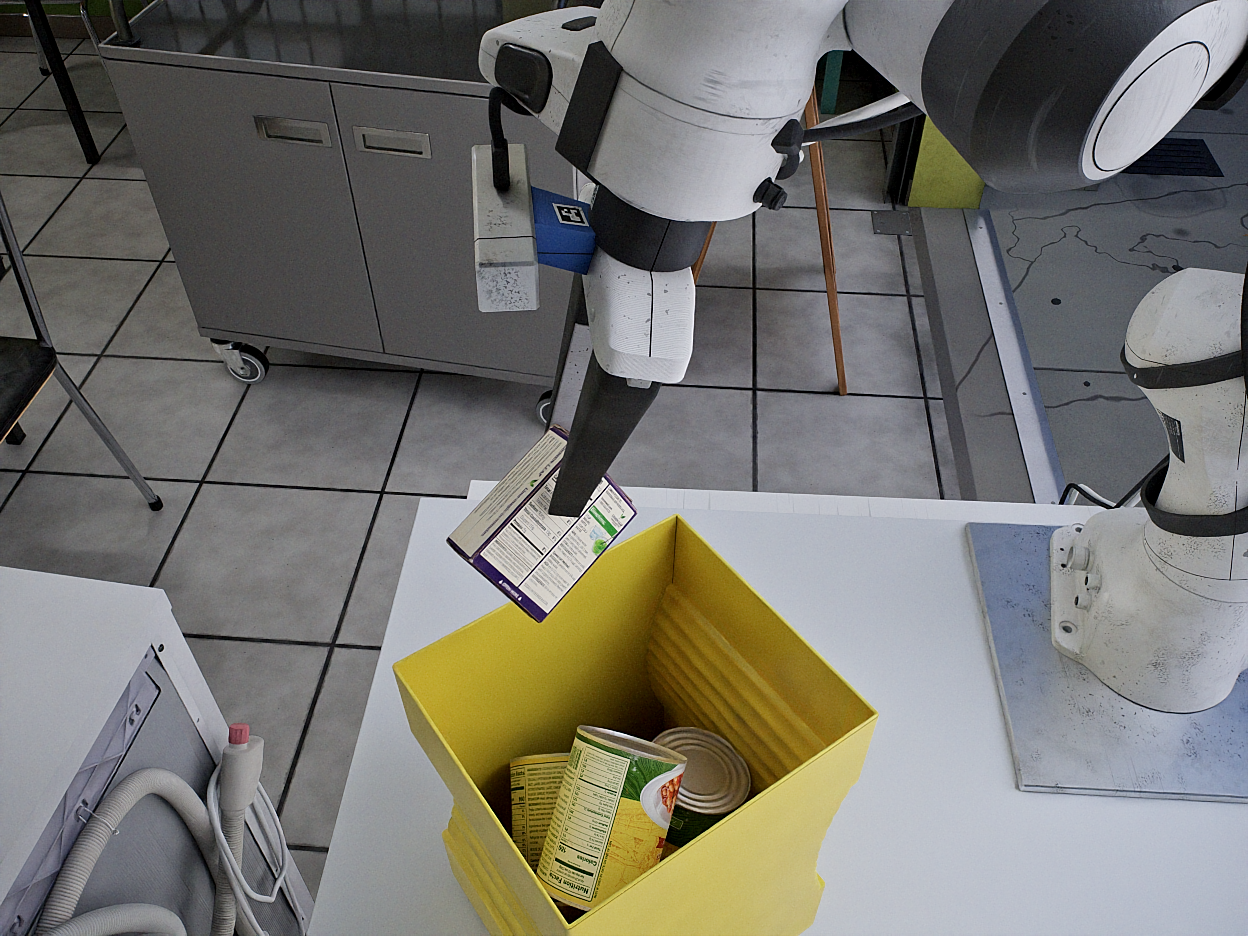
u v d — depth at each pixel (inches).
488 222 17.80
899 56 15.88
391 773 37.54
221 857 46.48
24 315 110.27
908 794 36.90
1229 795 36.36
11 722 37.89
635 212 17.68
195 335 107.89
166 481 93.88
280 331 95.59
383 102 77.31
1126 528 39.58
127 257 117.31
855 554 44.29
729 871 25.77
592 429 19.95
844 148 132.70
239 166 83.99
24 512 91.43
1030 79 14.01
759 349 105.96
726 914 27.66
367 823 36.26
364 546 88.64
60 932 36.02
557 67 16.88
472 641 27.82
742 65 15.24
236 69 78.02
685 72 15.30
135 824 42.22
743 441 97.00
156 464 95.33
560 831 27.40
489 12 83.42
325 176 82.89
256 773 47.63
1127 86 13.89
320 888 34.73
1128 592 37.56
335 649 81.59
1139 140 14.78
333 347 95.56
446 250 85.35
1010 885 34.70
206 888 48.99
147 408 100.42
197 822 45.82
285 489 93.15
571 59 16.56
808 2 14.65
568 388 22.79
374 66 77.16
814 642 41.27
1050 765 37.15
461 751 30.65
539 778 30.70
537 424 98.67
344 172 82.26
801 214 122.56
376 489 93.10
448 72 76.46
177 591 85.50
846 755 25.78
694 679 31.71
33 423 99.07
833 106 137.85
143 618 40.99
